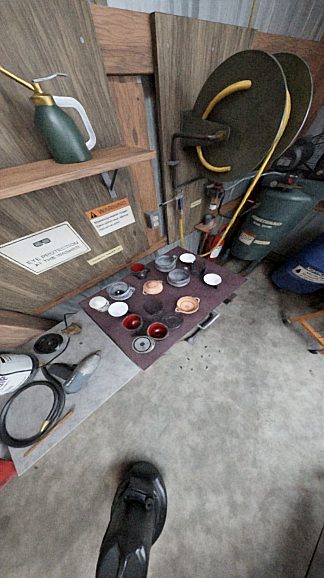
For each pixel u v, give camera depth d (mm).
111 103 398
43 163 373
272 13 527
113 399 1172
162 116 491
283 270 1542
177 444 1010
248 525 814
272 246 1447
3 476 441
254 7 488
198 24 394
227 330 1467
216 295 762
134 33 350
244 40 487
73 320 744
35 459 463
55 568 761
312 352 1285
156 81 428
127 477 855
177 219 942
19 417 525
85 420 1103
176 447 1001
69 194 483
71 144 333
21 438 493
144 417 1100
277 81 369
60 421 501
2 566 770
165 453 987
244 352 1340
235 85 402
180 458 971
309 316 1208
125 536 601
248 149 500
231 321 1521
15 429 507
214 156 579
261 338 1408
